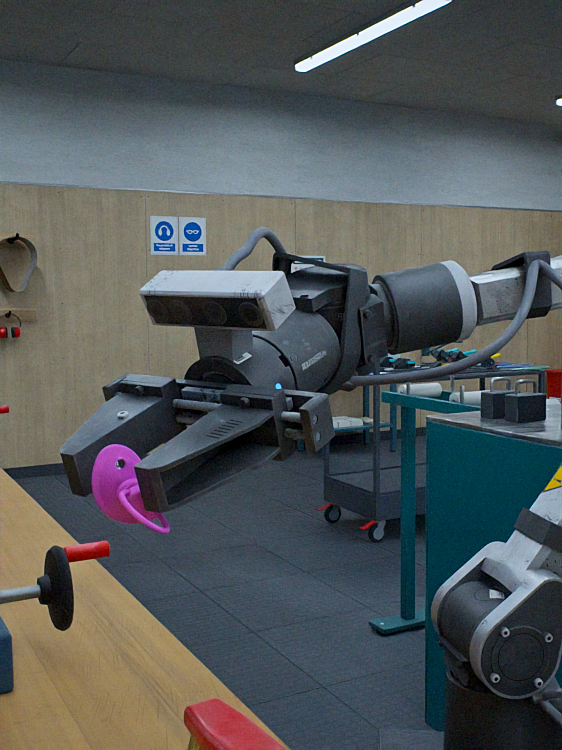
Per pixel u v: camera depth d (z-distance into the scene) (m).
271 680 2.711
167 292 0.483
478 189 7.481
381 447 6.844
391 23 4.674
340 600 3.416
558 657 0.595
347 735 2.367
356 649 2.942
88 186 5.873
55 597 0.758
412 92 6.561
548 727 0.606
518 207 7.711
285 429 0.454
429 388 3.004
